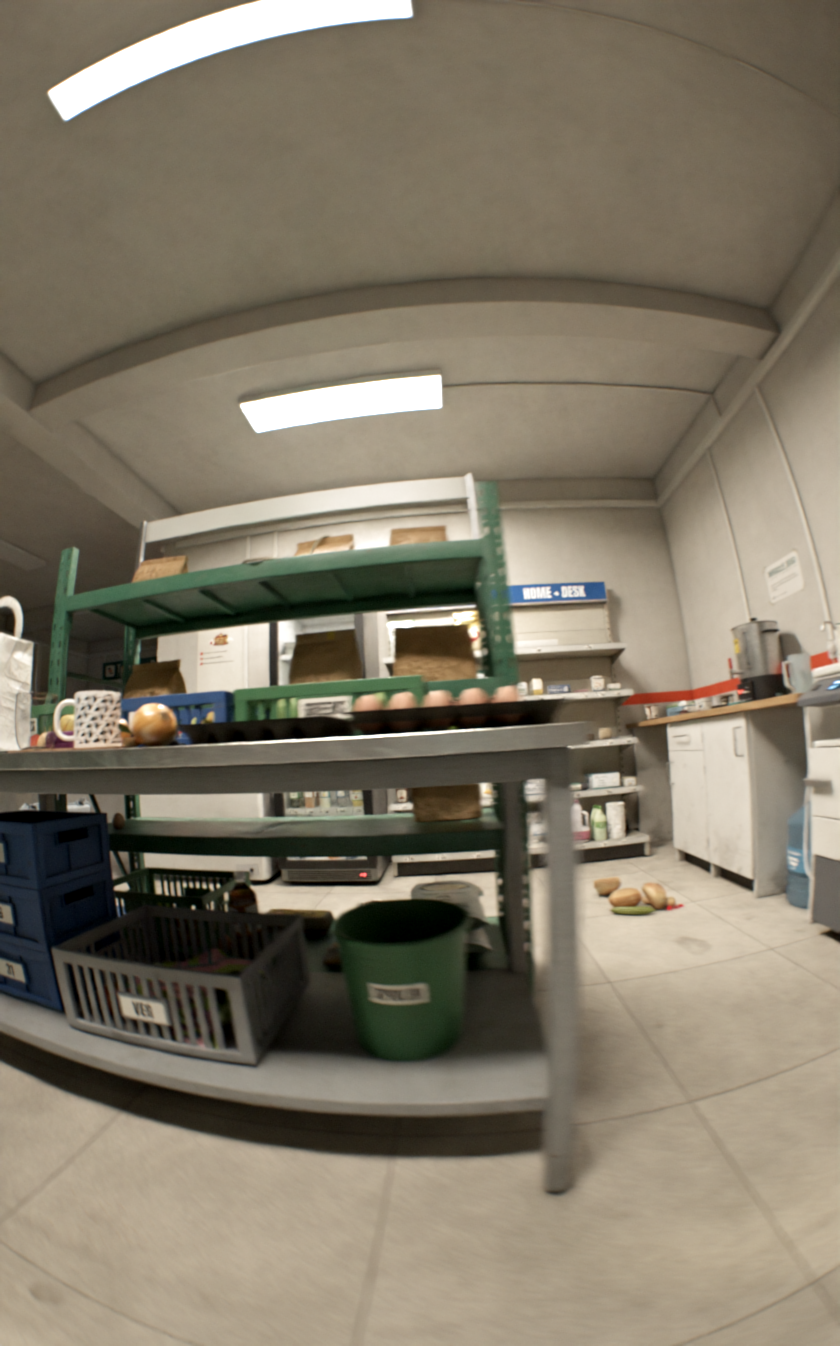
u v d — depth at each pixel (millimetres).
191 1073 658
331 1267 373
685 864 2438
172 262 1353
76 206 857
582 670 3273
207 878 1627
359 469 3271
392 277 1652
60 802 1279
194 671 3512
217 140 797
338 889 2604
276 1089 641
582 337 2024
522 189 1175
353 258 1525
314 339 1808
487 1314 271
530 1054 727
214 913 1073
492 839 1191
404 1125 741
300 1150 656
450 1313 279
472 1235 446
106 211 958
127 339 1721
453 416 2725
